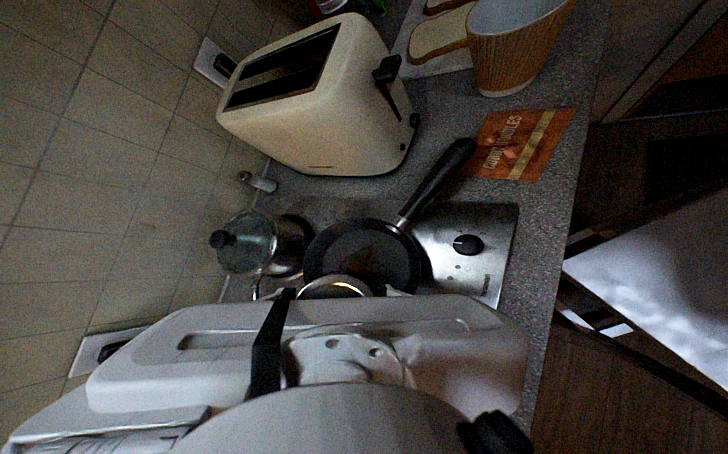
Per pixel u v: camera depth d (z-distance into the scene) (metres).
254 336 0.105
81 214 0.311
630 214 0.592
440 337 0.088
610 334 0.718
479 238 0.258
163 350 0.091
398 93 0.279
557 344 0.871
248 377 0.078
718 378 0.248
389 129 0.286
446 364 0.085
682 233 0.285
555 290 0.239
